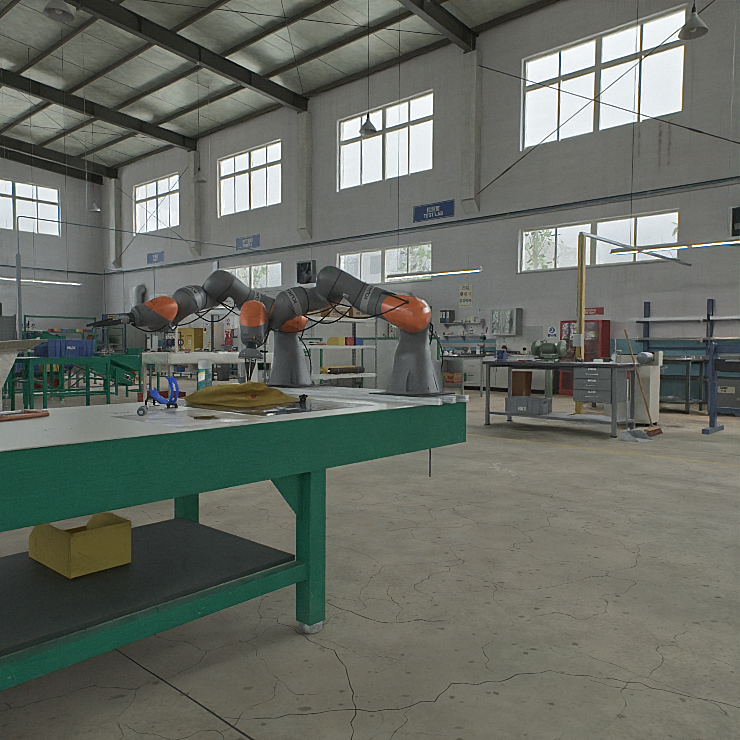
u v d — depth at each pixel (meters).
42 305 27.042
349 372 9.646
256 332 2.875
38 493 1.632
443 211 16.378
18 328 15.635
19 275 15.619
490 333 15.186
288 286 15.142
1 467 1.568
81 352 8.745
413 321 2.858
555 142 14.437
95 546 2.205
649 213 13.124
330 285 2.961
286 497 2.304
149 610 1.942
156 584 2.096
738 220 11.980
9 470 1.581
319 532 2.380
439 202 16.454
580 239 8.950
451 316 16.104
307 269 19.860
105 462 1.756
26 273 26.558
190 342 23.409
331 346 9.192
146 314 2.949
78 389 9.217
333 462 2.399
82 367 12.004
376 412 2.570
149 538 2.589
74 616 1.856
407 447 2.723
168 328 3.074
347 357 15.384
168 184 25.258
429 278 16.866
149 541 2.550
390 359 11.674
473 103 15.420
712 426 8.014
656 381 8.649
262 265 21.496
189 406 2.643
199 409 2.527
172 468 1.905
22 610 1.900
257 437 2.133
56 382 13.129
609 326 13.563
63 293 27.649
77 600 1.970
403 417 2.697
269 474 2.176
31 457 1.617
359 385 15.048
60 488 1.671
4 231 25.927
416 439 2.767
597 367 8.167
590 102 13.666
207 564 2.284
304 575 2.351
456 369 16.209
